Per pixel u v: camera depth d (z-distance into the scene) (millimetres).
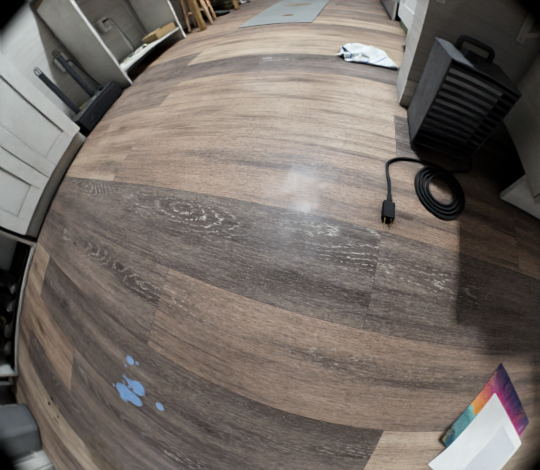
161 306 367
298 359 301
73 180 613
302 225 372
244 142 461
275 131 457
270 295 342
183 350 333
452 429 191
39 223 587
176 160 486
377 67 511
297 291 337
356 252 341
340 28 676
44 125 449
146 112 630
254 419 275
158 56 946
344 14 784
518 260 260
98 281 416
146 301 376
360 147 407
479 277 278
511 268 261
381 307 305
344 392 270
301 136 440
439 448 184
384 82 477
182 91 625
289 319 325
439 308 282
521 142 216
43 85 462
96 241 460
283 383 291
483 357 227
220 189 427
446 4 136
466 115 241
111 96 753
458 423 193
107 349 354
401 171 374
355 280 326
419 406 232
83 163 635
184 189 447
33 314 444
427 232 327
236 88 557
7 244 520
